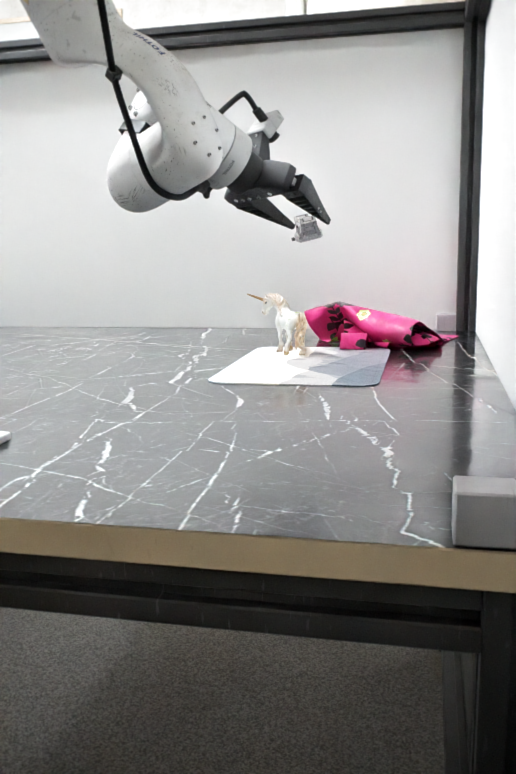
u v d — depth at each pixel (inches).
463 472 24.30
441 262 61.99
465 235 59.68
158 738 55.29
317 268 64.33
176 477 24.36
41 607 21.80
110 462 26.18
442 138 60.16
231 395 37.32
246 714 57.95
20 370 46.12
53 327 70.36
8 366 47.77
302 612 20.06
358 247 63.24
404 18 57.98
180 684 62.08
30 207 69.06
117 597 21.19
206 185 34.20
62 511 21.42
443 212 61.21
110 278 68.64
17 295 71.03
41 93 66.77
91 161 66.94
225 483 23.66
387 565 18.81
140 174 30.62
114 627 71.58
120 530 20.30
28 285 70.58
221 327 67.20
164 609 20.91
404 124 60.59
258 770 51.72
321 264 64.19
